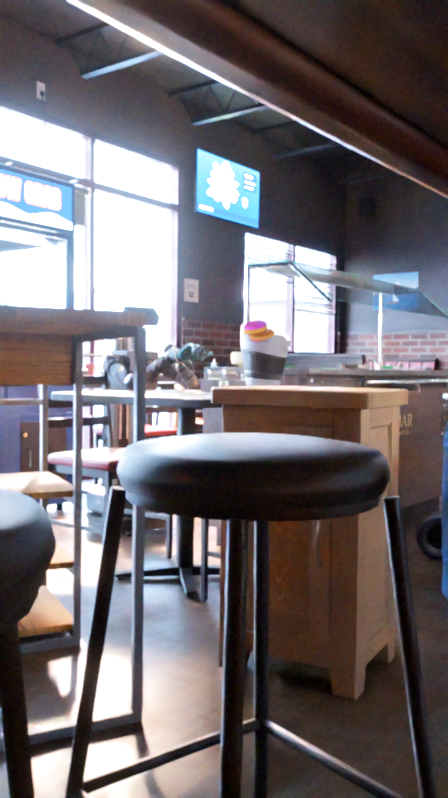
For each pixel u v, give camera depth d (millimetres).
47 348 2259
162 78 6033
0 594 451
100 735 1758
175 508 856
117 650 2279
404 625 966
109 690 2000
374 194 8653
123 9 336
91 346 5764
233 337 7165
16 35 5107
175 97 6348
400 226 8473
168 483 846
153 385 3914
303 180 8097
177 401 2578
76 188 5568
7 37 5051
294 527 2044
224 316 7063
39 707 1898
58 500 4406
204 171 6635
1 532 470
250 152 7301
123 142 5961
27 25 5154
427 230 8287
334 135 509
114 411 3934
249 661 2207
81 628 2466
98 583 1013
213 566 3089
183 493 837
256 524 1178
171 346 3725
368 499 885
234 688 787
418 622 2574
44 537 514
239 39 379
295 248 8056
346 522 1962
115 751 1687
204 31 362
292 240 8003
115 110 5855
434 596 2873
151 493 869
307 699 1962
